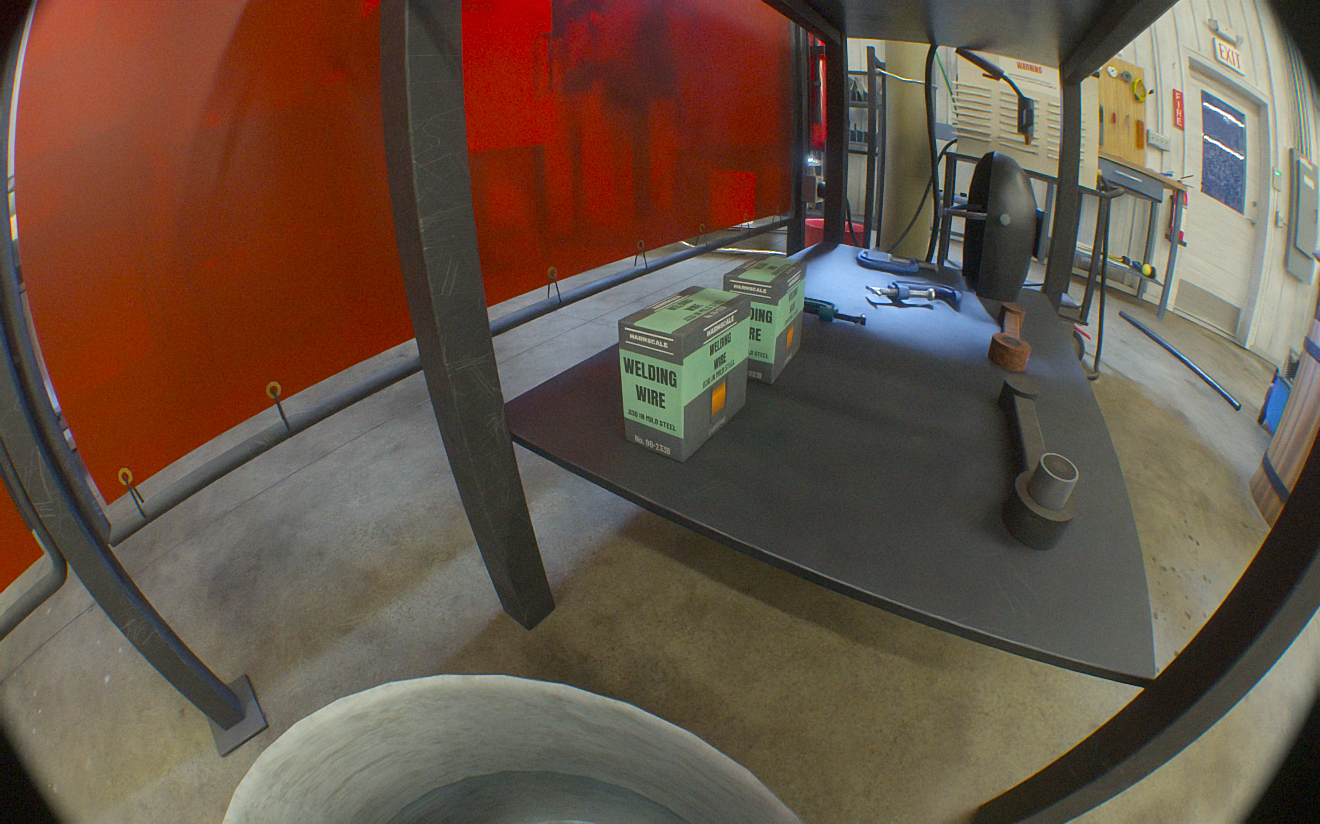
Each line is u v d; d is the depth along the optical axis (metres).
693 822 0.209
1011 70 0.860
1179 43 0.894
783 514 0.328
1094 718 0.284
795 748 0.381
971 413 0.428
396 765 0.199
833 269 0.919
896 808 0.292
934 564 0.269
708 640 0.518
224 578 0.527
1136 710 0.128
